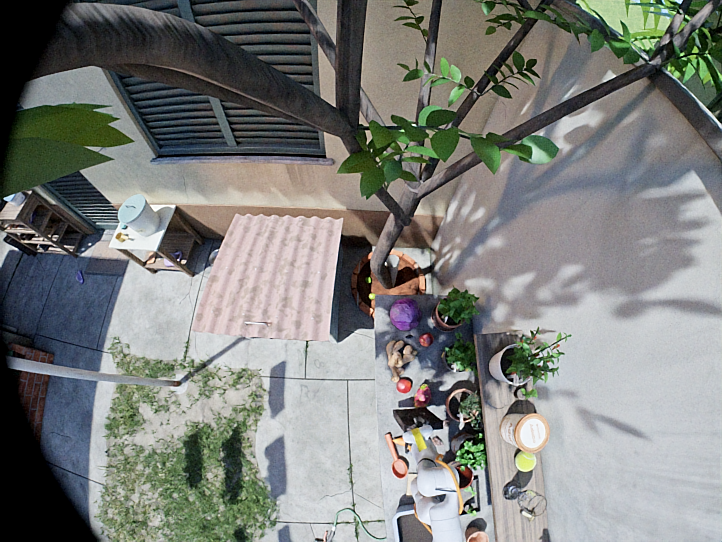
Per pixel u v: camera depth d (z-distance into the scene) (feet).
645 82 1.404
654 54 1.175
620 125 1.684
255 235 4.849
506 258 3.485
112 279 4.687
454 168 2.388
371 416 5.584
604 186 1.890
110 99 2.188
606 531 1.281
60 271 3.898
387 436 3.237
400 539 2.438
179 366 4.602
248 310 3.941
